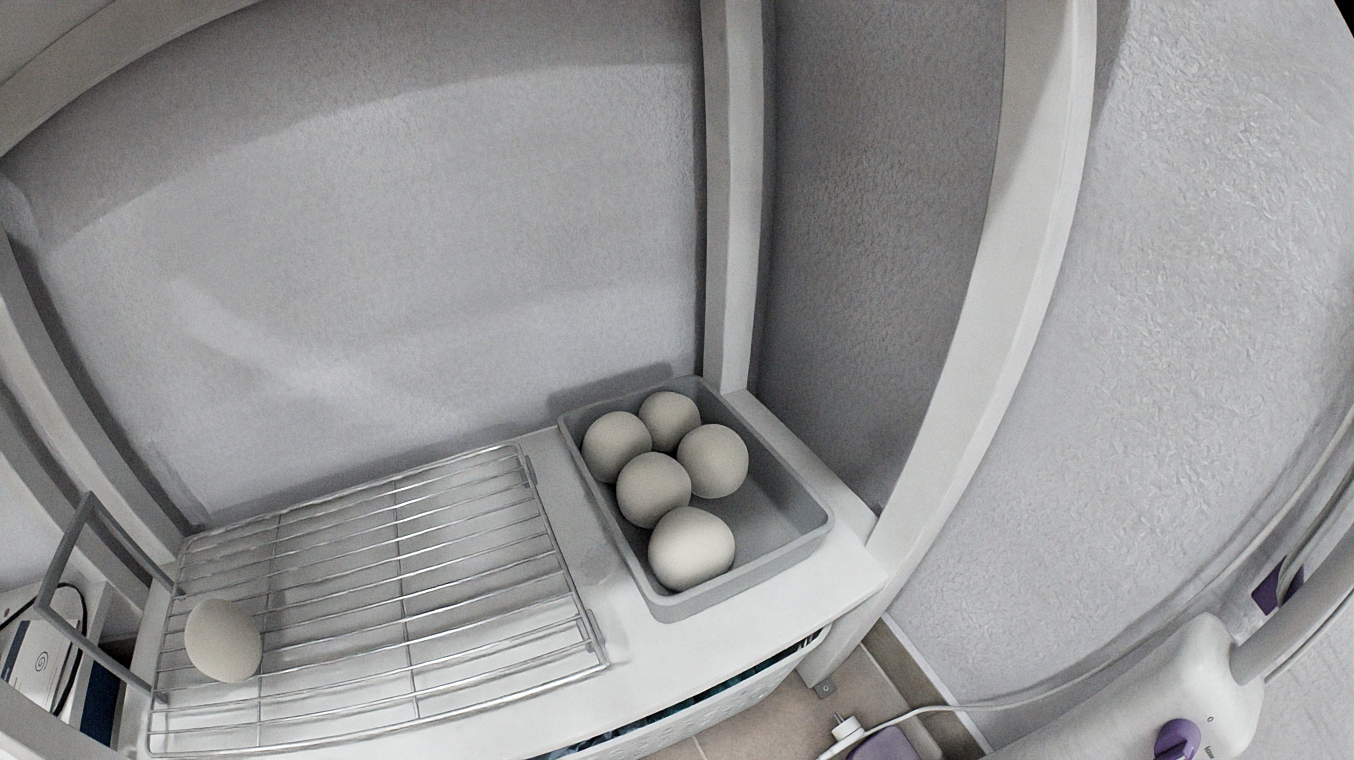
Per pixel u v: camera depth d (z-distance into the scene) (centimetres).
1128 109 12.3
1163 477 16.7
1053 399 26.2
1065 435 25.5
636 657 33.5
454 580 40.5
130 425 38.1
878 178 37.3
